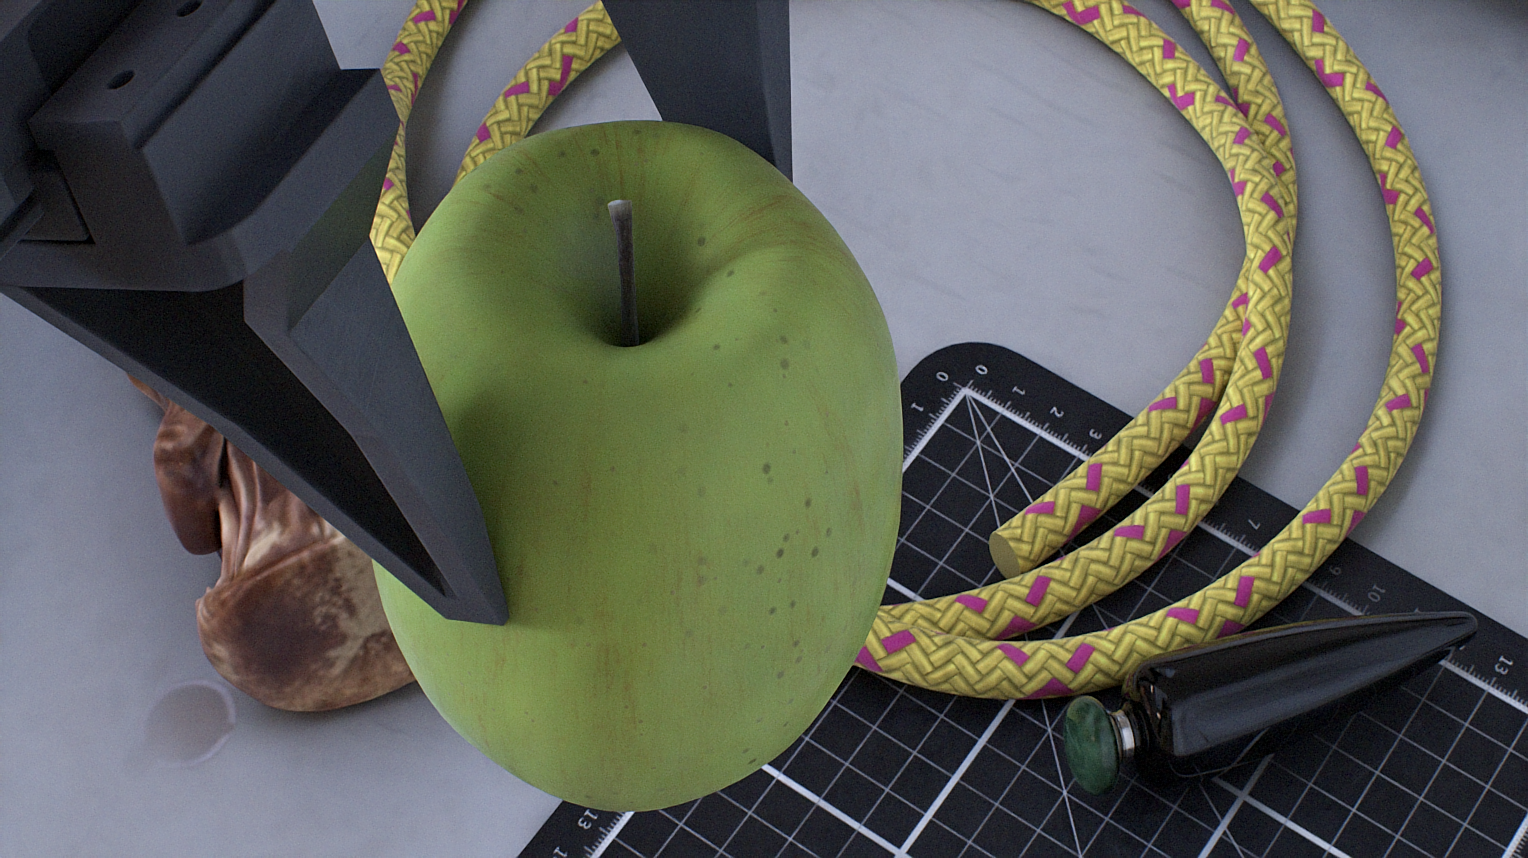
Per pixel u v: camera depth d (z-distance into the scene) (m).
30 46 0.362
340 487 0.416
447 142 0.791
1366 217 0.771
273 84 0.359
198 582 0.708
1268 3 0.801
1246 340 0.725
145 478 0.727
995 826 0.662
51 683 0.692
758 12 0.452
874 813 0.664
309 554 0.654
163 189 0.347
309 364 0.381
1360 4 0.816
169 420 0.685
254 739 0.682
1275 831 0.660
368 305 0.387
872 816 0.664
